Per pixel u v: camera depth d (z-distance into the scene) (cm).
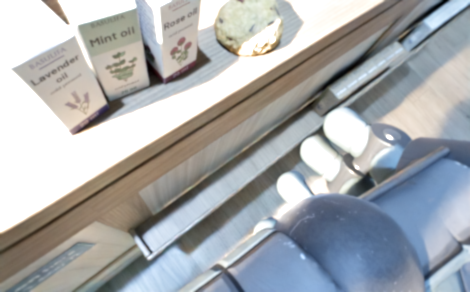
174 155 28.7
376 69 61.8
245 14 24.9
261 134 60.0
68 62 15.7
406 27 74.1
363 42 50.2
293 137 61.6
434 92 158.9
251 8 25.1
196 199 52.8
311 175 125.6
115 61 18.9
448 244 5.1
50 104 16.9
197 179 53.1
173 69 23.1
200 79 24.9
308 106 65.2
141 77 22.0
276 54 27.6
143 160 24.3
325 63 40.8
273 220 15.0
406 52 78.1
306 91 52.9
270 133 60.7
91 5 15.3
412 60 164.2
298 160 126.9
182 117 23.3
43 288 42.1
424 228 5.1
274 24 25.7
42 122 20.9
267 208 116.4
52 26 14.4
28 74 14.3
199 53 25.8
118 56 18.7
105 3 15.5
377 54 63.5
